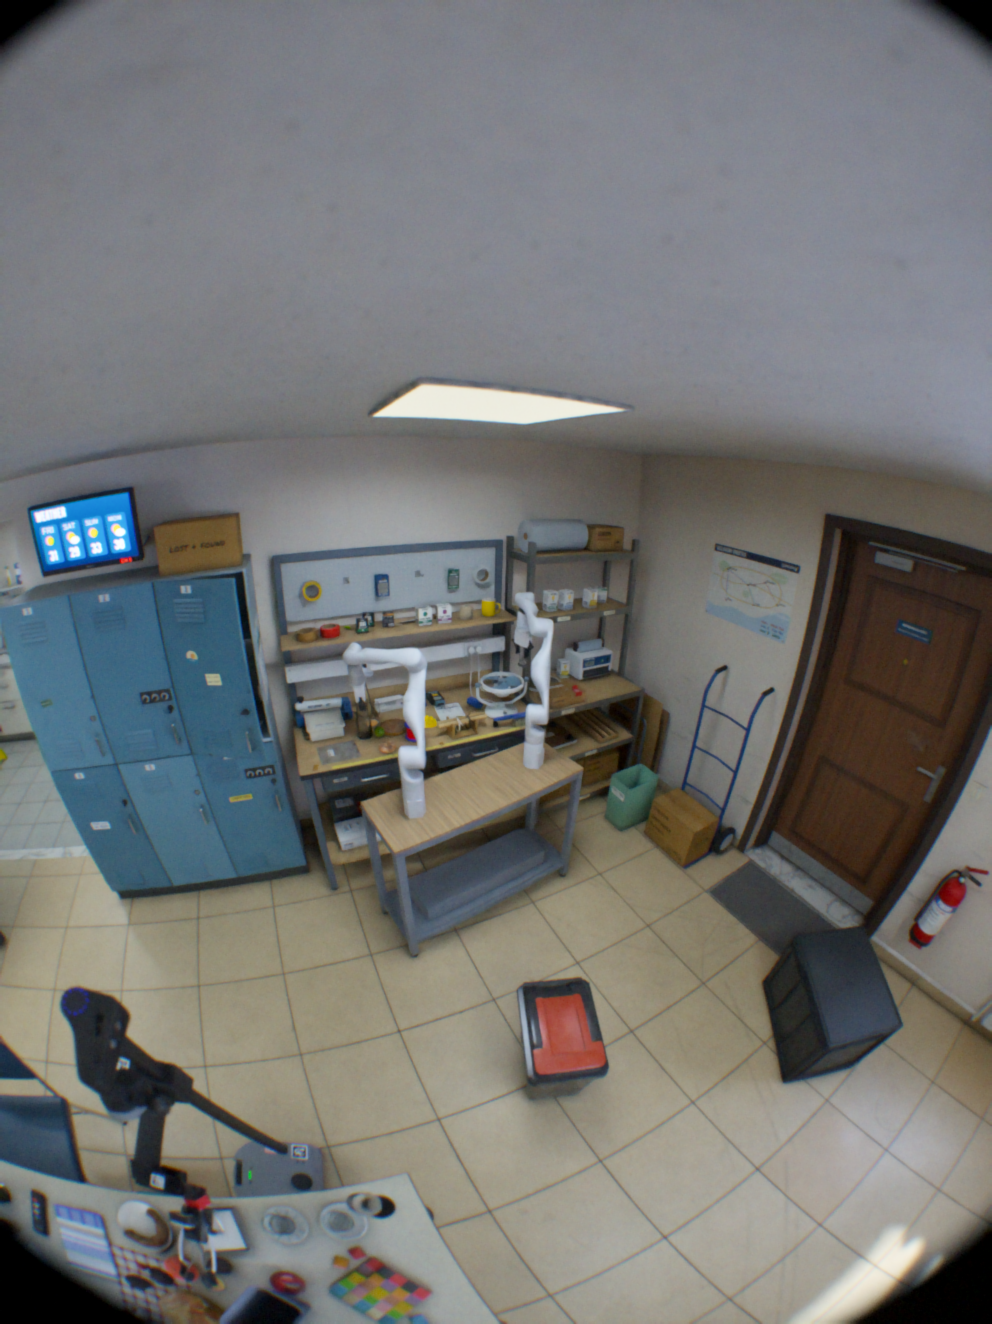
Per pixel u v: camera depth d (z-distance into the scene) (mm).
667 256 304
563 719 3271
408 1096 1226
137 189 138
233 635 1671
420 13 64
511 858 2314
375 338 593
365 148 168
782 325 400
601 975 1831
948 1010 1065
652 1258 472
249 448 1969
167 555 1644
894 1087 839
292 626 2356
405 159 185
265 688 2081
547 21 70
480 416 1449
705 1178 778
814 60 50
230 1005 1477
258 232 247
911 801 1684
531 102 132
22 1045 743
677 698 3042
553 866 2393
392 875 2441
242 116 111
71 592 1436
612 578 3223
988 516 1137
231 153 141
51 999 1080
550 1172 913
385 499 2369
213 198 182
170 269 263
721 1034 1428
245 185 179
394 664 2572
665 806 2624
